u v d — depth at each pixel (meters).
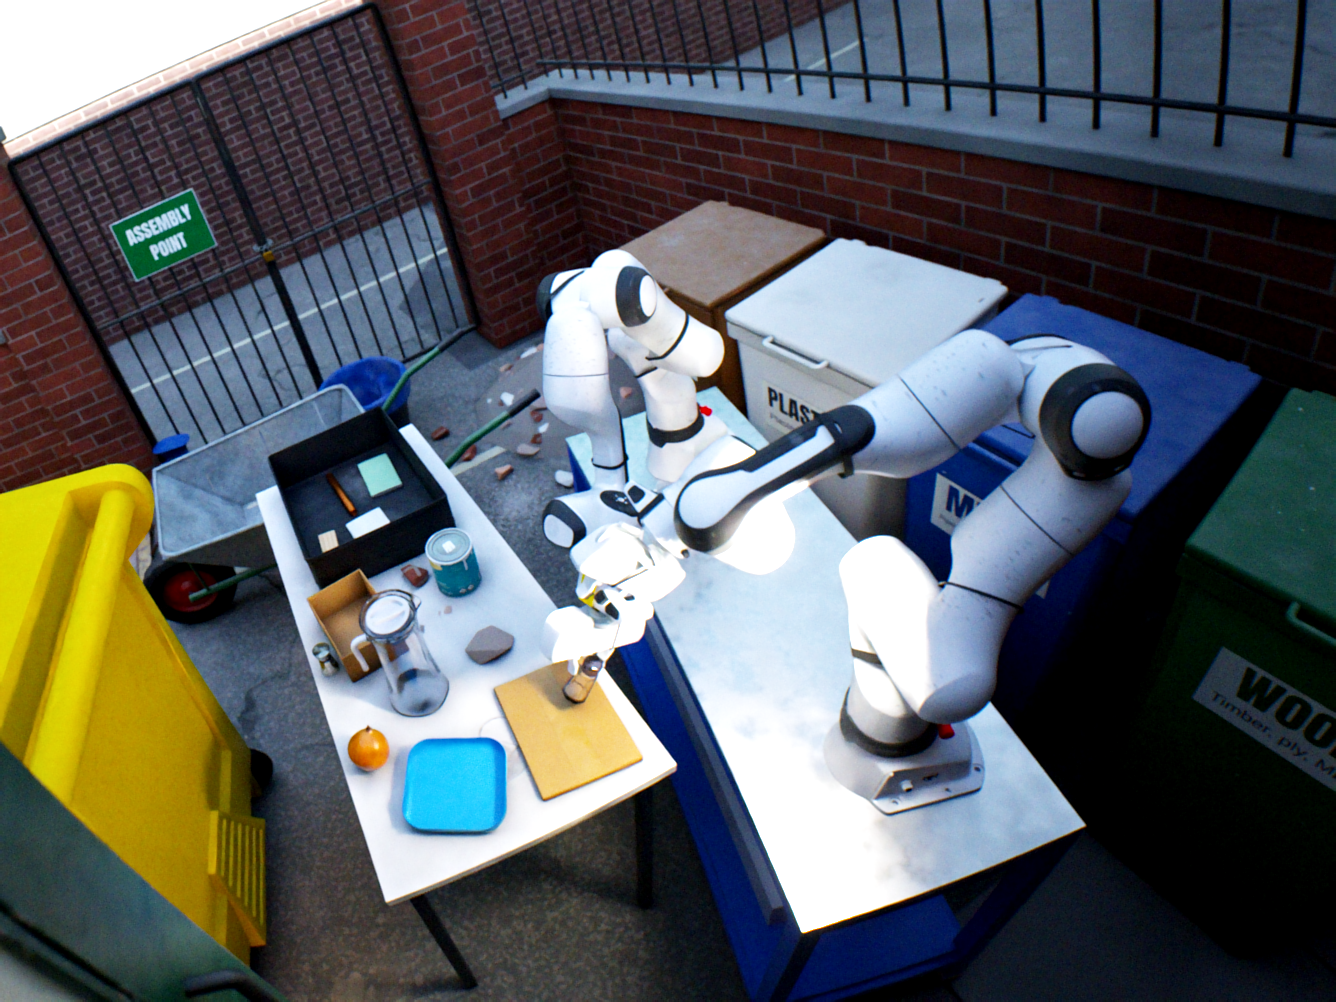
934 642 0.499
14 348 3.097
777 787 0.701
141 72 5.133
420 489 1.705
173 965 0.446
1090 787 0.675
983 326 1.064
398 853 0.911
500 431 2.747
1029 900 0.653
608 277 1.049
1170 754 0.518
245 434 2.660
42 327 3.083
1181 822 0.486
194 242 3.195
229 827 1.383
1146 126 0.835
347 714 1.204
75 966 0.351
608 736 0.920
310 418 2.664
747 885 0.889
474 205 3.124
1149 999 0.406
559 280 1.134
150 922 0.456
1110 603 0.673
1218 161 0.661
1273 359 0.603
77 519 1.372
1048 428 0.427
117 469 1.395
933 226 1.359
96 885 0.422
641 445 1.442
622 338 1.297
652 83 2.455
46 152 5.275
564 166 3.170
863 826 0.592
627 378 2.558
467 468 2.699
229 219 5.560
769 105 1.803
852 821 0.605
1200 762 0.467
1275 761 0.357
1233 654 0.431
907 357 1.070
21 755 0.891
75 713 0.877
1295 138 0.570
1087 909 0.575
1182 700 0.504
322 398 2.668
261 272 5.708
